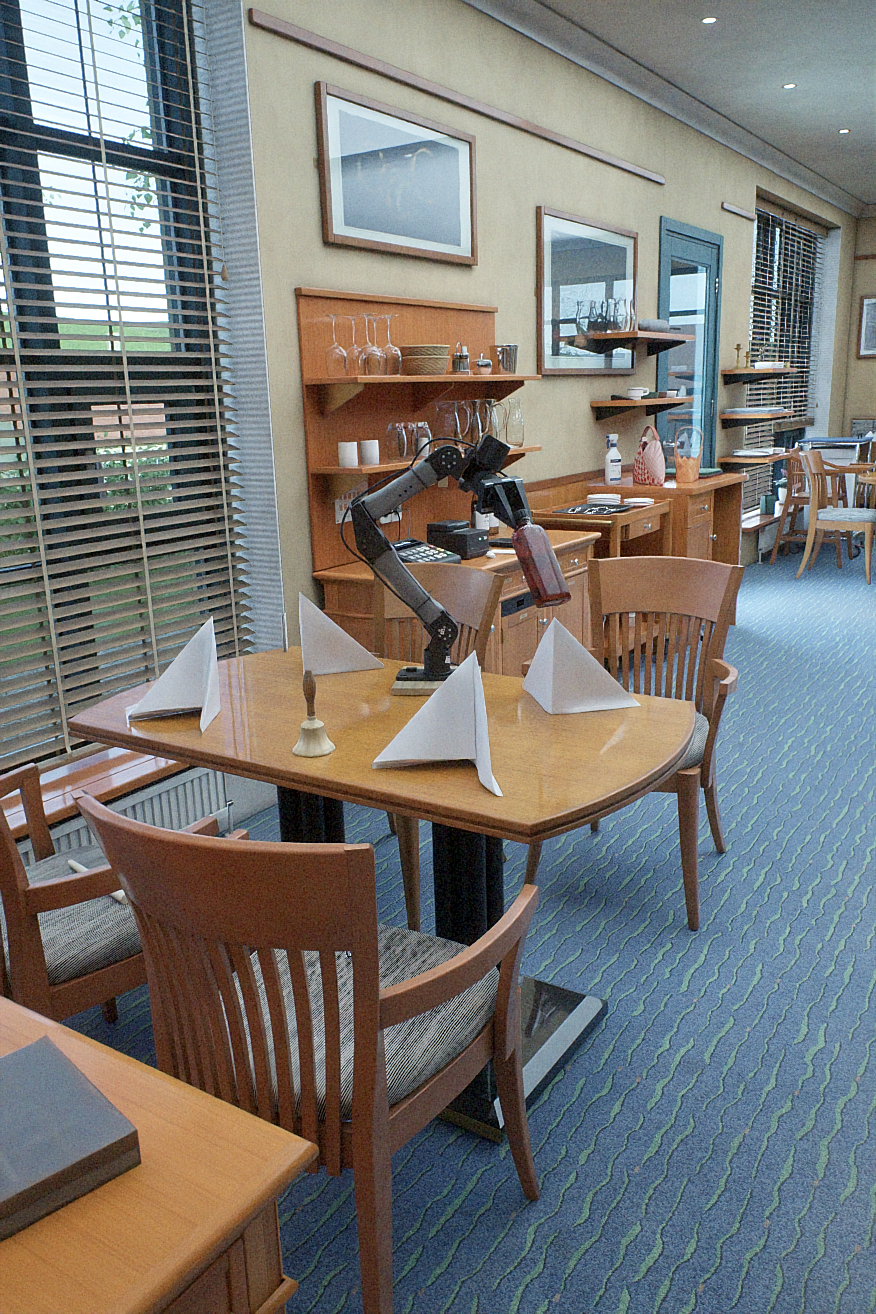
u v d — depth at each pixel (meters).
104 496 3.154
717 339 6.936
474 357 4.419
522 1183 1.834
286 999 1.624
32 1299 0.726
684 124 6.074
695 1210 1.817
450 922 2.181
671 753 1.908
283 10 3.266
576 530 4.950
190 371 3.292
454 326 4.262
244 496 3.574
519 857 3.209
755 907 2.859
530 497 5.012
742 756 4.017
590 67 4.989
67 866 2.115
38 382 2.874
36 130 2.884
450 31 4.024
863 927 2.738
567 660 2.132
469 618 3.017
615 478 5.525
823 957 2.601
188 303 3.451
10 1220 0.779
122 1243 0.772
